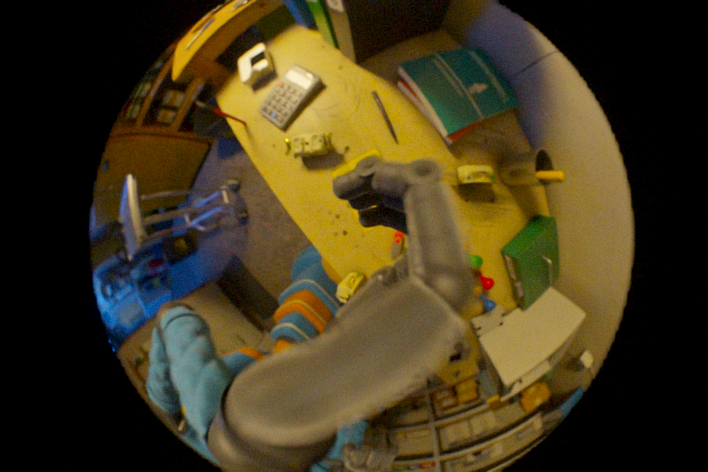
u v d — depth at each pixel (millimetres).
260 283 1342
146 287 1093
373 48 179
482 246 307
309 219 322
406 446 734
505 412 517
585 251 155
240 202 1106
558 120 107
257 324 1539
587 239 143
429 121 242
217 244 1267
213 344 116
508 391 233
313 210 316
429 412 823
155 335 90
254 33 331
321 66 216
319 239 334
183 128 616
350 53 183
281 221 1125
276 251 1210
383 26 126
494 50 112
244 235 1197
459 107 193
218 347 942
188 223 926
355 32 127
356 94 237
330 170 288
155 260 1279
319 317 667
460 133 225
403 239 318
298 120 260
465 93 181
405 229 97
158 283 1396
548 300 268
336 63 213
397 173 59
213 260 1343
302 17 125
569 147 116
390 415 1211
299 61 211
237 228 1183
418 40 174
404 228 97
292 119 259
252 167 1010
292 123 262
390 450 97
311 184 300
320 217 319
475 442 418
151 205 676
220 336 1032
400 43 183
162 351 88
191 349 76
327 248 339
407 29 142
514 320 322
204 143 873
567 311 187
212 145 958
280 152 283
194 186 1094
